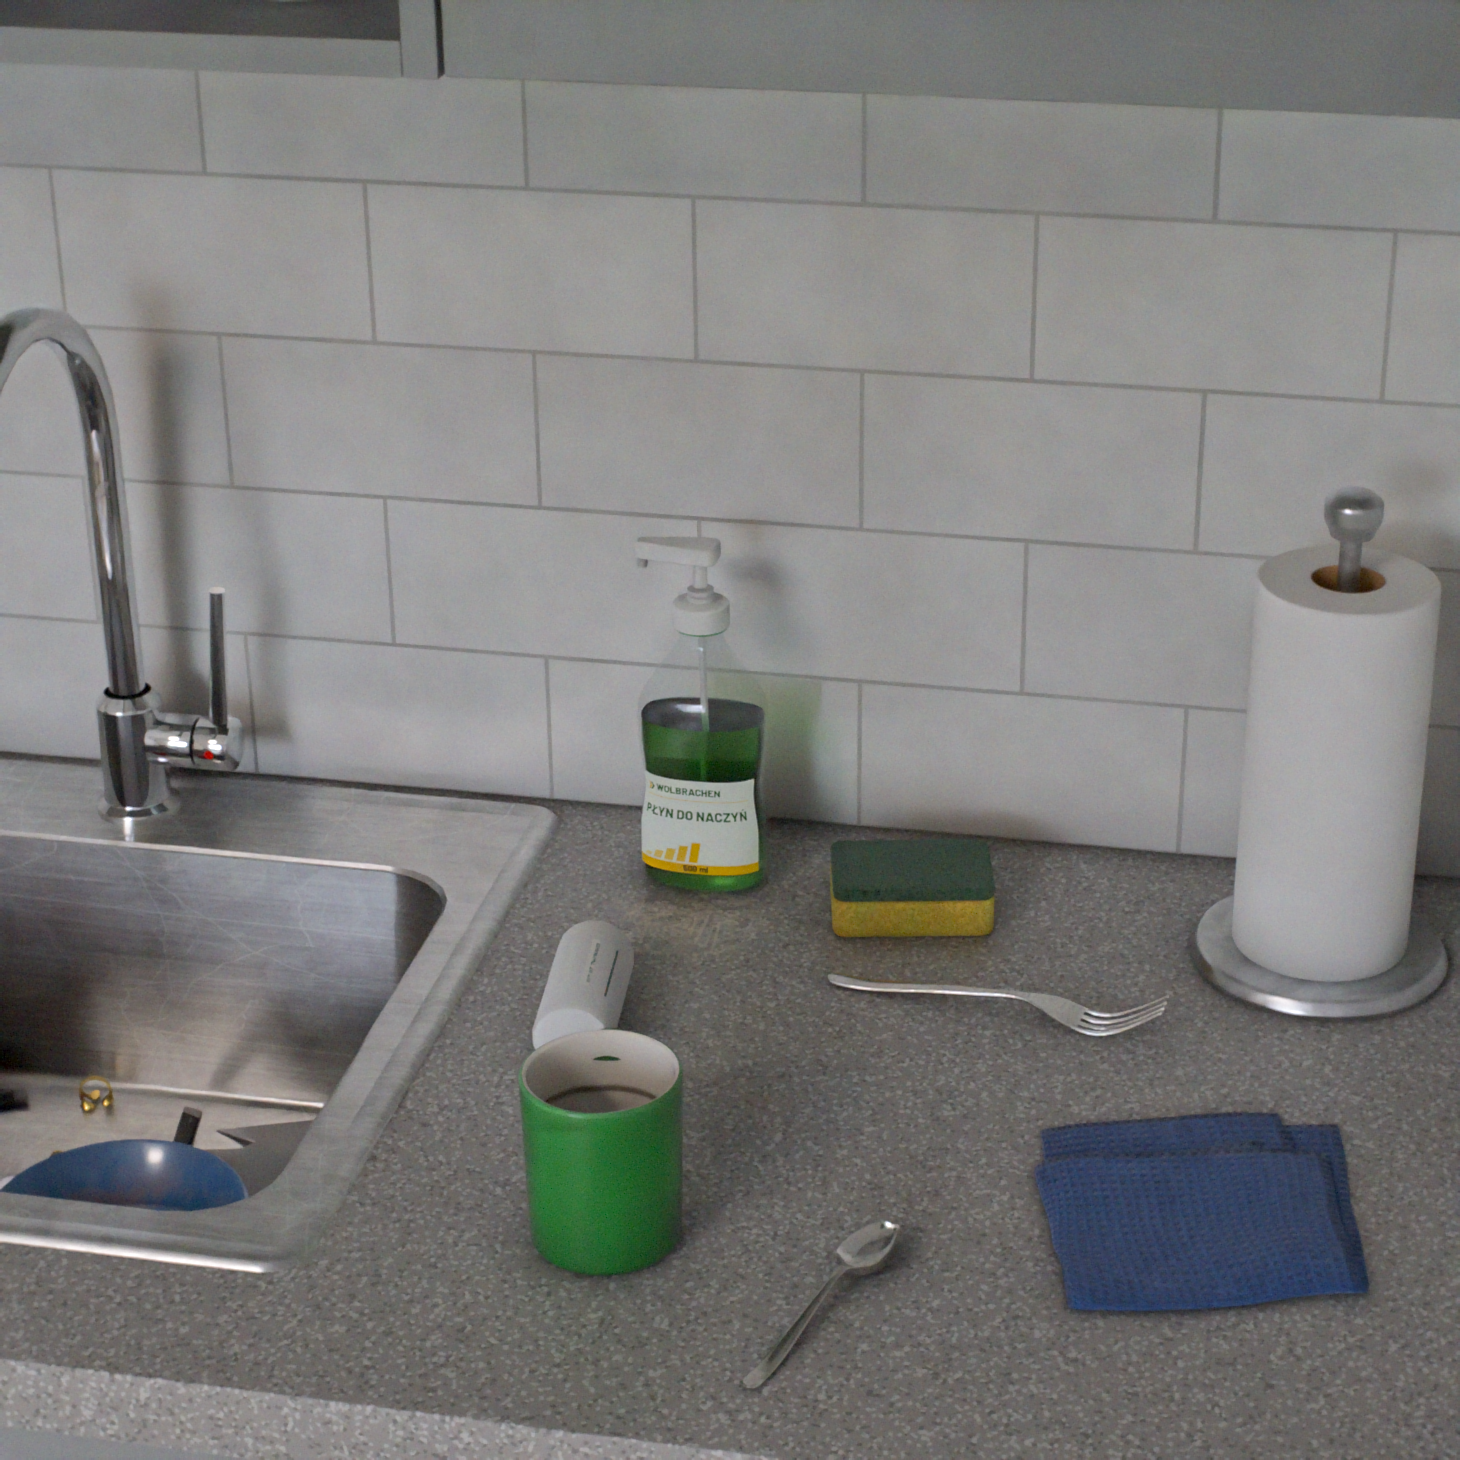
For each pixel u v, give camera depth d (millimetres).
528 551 1870
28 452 1913
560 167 1760
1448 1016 1691
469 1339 1433
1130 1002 1708
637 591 1867
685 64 1397
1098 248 1715
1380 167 1662
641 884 1839
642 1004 1711
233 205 1812
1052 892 1826
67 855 1901
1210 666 1809
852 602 1840
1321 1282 1456
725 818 1802
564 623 1886
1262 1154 1556
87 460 1824
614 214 1765
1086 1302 1446
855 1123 1598
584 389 1816
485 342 1816
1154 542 1783
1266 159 1673
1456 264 1677
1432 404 1713
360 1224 1519
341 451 1867
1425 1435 1363
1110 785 1857
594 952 1677
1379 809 1658
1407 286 1688
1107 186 1698
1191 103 1357
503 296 1801
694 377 1798
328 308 1828
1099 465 1770
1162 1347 1423
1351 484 1743
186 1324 1446
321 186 1795
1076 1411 1380
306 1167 1561
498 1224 1518
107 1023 1941
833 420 1792
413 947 1869
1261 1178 1535
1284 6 1331
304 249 1815
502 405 1832
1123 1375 1404
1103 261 1717
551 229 1777
